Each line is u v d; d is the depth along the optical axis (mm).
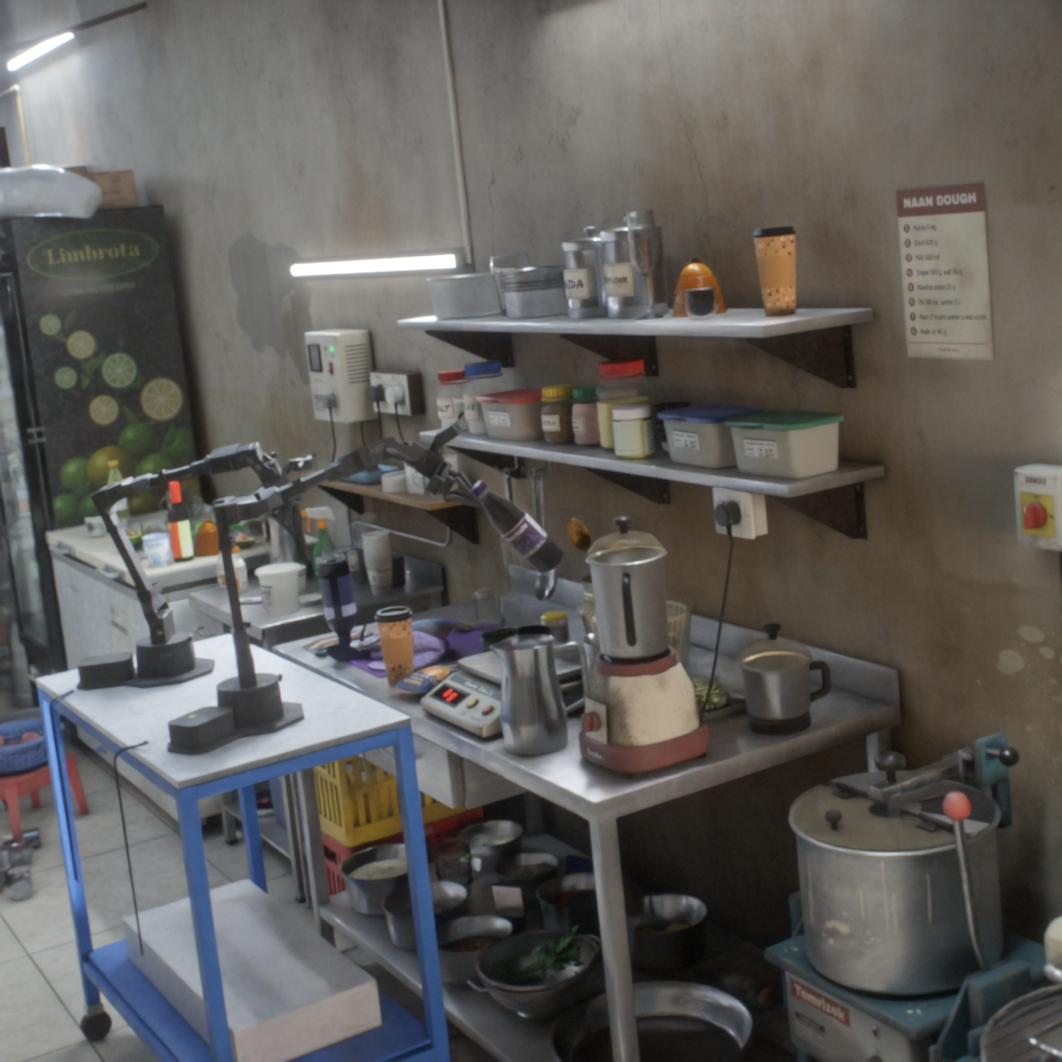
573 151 3758
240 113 5507
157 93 6211
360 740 3120
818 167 3041
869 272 2967
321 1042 3267
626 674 2826
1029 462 2708
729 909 3705
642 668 2822
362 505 5140
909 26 2783
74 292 5959
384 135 4590
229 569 3181
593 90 3646
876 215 2927
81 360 5990
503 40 3948
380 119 4596
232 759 3018
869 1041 2562
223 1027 3006
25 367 5902
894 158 2865
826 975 2601
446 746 3196
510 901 3836
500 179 4068
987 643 2860
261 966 3437
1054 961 2060
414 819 3194
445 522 4442
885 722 3058
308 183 5106
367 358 4878
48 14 7322
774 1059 3116
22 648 6799
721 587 3528
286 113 5168
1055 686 2738
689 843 3806
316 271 5089
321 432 5343
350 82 4726
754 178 3208
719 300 3232
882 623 3092
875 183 2916
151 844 5109
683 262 3457
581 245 3454
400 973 3646
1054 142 2556
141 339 6101
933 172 2790
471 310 3906
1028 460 2709
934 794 2675
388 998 3455
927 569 2961
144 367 6114
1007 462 2750
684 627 3645
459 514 4463
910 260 2869
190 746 3075
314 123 4993
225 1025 3008
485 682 3250
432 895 3901
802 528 3254
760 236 2996
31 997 4122
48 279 5906
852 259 3001
